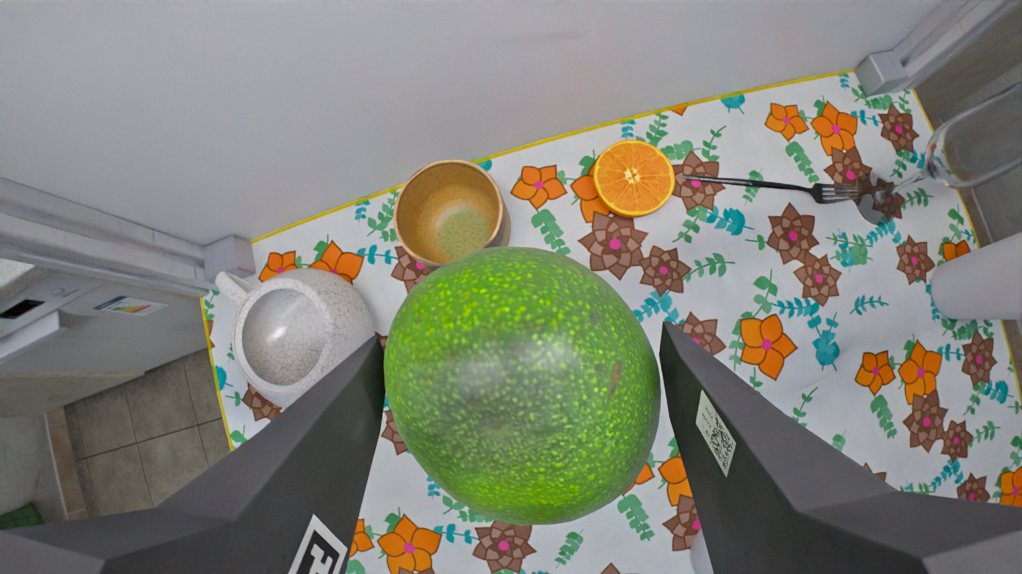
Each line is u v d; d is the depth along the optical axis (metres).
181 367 1.322
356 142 0.353
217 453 1.278
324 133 0.325
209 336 0.449
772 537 0.058
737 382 0.080
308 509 0.075
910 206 0.417
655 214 0.434
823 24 0.339
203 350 1.324
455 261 0.102
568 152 0.447
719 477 0.076
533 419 0.081
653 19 0.298
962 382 0.388
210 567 0.051
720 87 0.428
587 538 0.400
